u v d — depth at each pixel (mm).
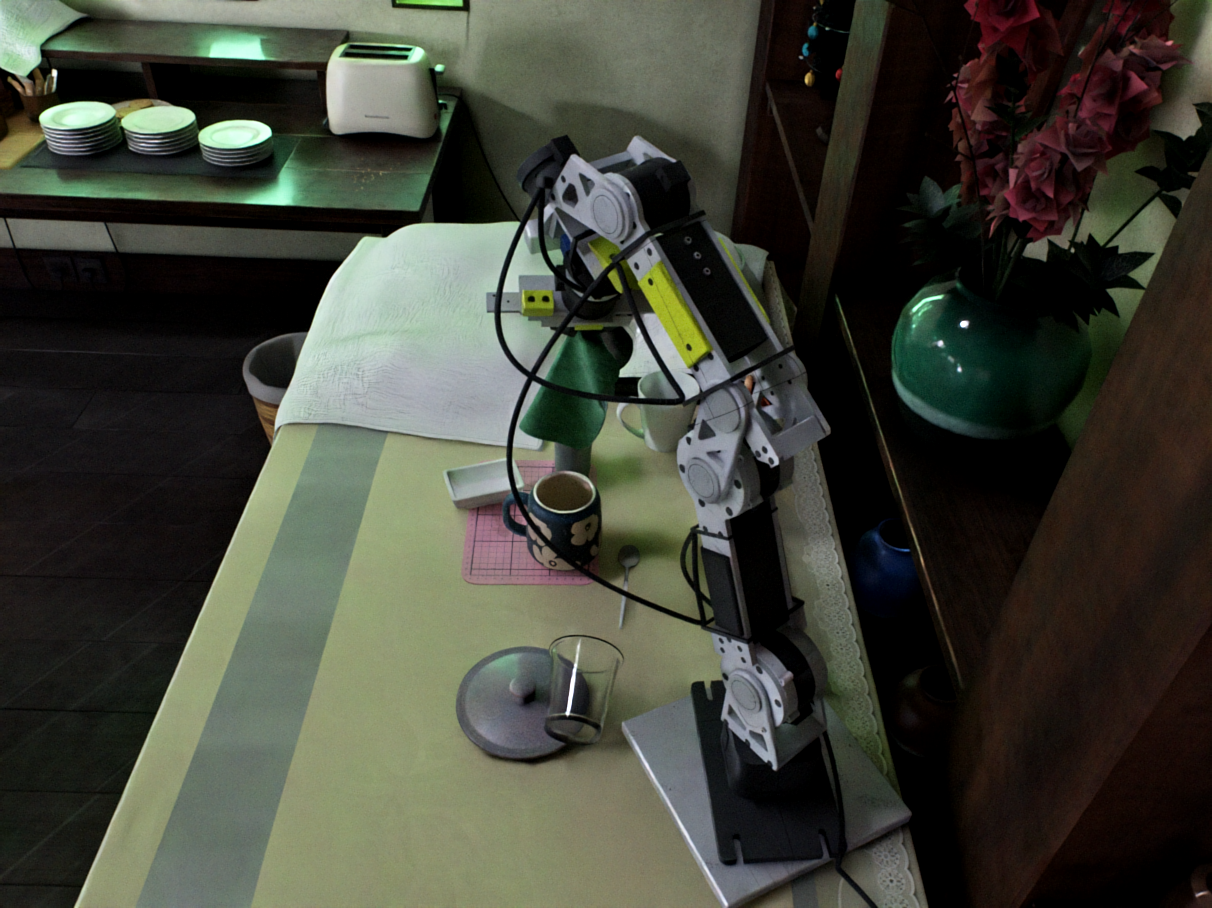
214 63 2346
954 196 1161
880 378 1471
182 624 2084
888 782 1024
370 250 1846
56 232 2943
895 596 1662
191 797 991
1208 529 620
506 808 998
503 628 1177
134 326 2928
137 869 932
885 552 1657
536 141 2760
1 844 1700
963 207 1162
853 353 1528
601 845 973
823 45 2042
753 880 936
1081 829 789
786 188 2640
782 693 896
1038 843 834
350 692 1097
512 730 1050
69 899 1634
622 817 997
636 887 942
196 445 2529
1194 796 756
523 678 1075
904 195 1549
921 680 1484
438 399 1479
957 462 1305
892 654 1720
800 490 1394
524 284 967
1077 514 787
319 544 1267
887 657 1714
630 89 2665
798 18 2356
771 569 903
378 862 949
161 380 2734
